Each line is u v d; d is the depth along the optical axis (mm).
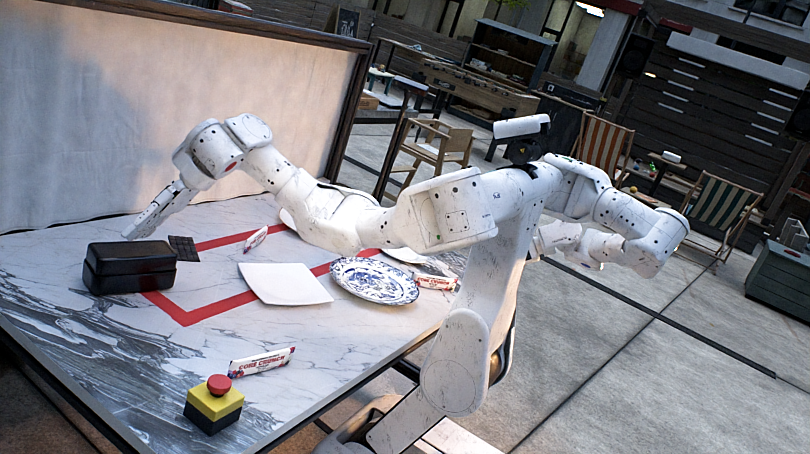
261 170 1234
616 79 7781
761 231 7230
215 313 1308
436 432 1699
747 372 3845
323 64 2024
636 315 4157
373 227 1208
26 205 1349
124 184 1561
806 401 3714
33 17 1180
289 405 1112
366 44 2094
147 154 1571
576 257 1604
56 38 1231
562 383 2963
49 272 1249
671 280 5220
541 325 3511
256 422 1044
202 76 1615
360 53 2090
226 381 996
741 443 2969
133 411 976
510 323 1453
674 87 8558
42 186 1350
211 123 1157
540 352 3193
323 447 1504
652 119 8777
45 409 1808
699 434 2922
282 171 1240
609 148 6416
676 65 8497
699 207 6090
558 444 2484
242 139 1171
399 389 2485
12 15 1140
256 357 1144
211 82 1649
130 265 1240
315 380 1205
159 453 915
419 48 10274
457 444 1680
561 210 1447
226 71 1675
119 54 1378
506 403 2644
